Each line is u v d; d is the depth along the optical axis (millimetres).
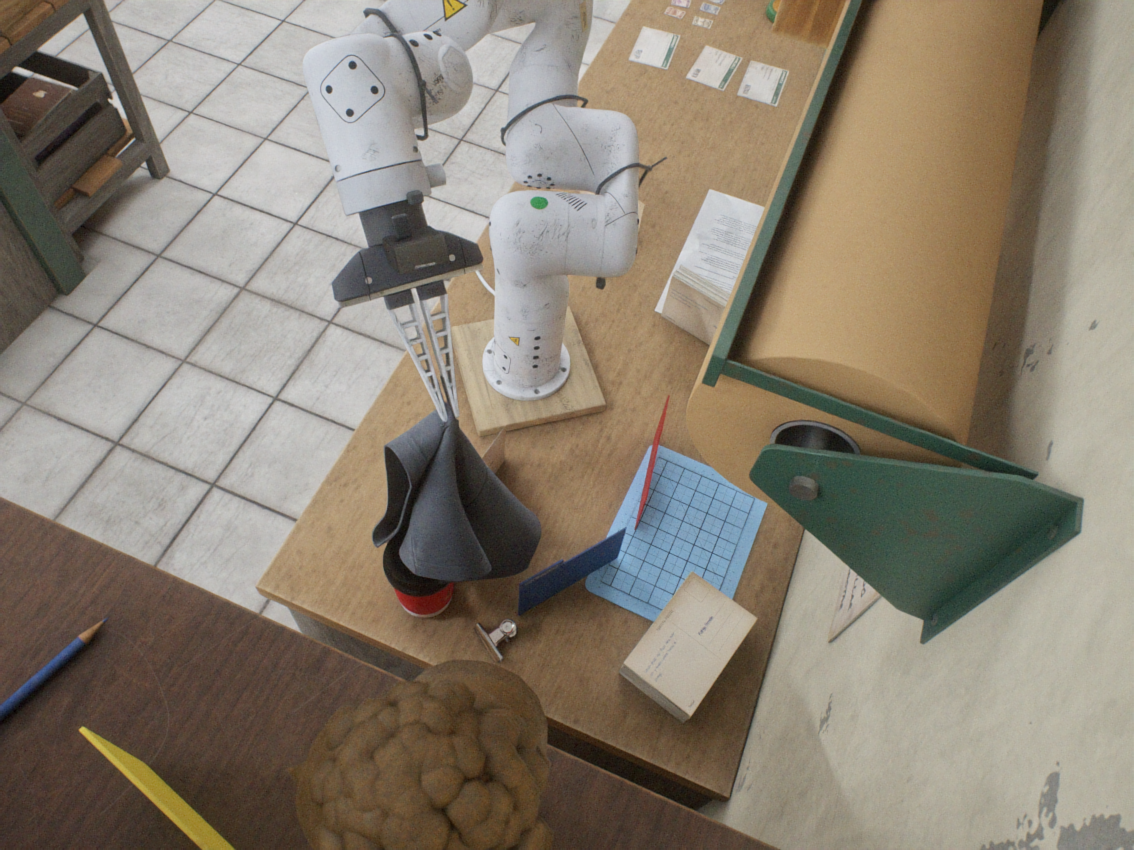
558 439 1203
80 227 2551
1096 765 338
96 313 2389
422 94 716
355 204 705
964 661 496
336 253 2559
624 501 1155
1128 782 315
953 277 505
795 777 746
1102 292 503
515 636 1051
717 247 1416
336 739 281
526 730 304
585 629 1061
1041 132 761
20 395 2235
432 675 408
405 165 701
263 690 515
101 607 535
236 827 475
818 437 517
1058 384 515
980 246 534
